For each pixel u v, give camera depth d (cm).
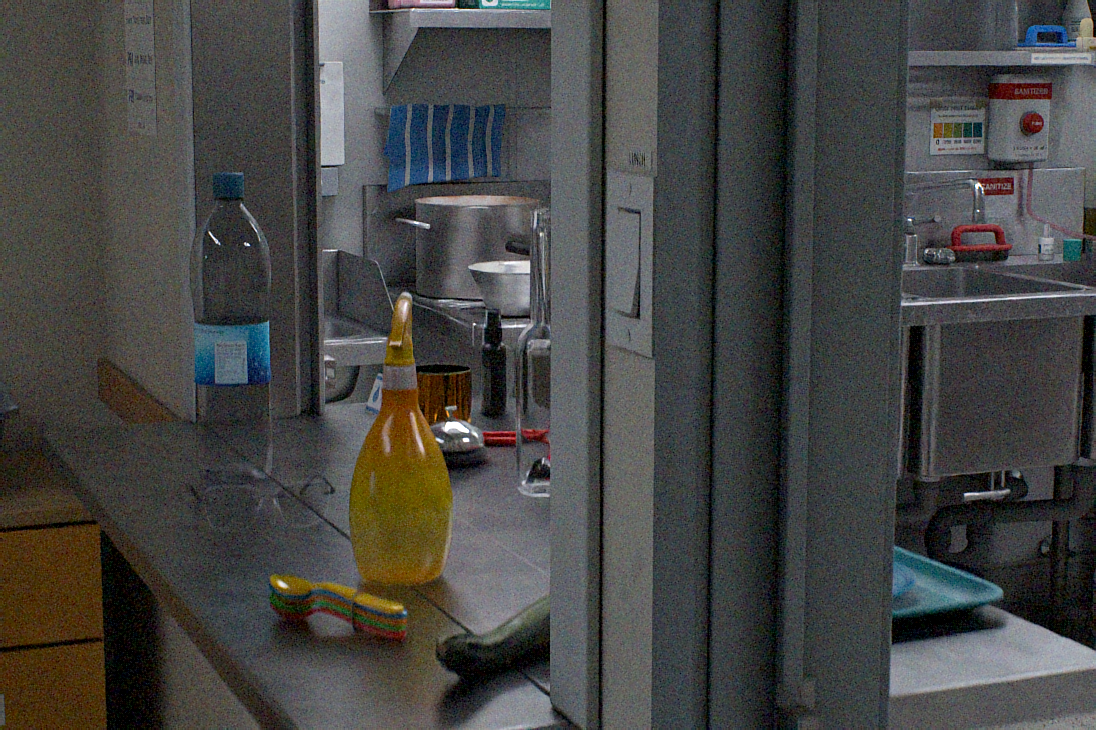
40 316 310.3
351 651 154.9
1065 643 157.3
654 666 125.4
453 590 172.5
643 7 123.9
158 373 276.4
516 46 409.0
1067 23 451.3
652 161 124.0
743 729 121.8
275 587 163.5
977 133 455.8
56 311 311.2
